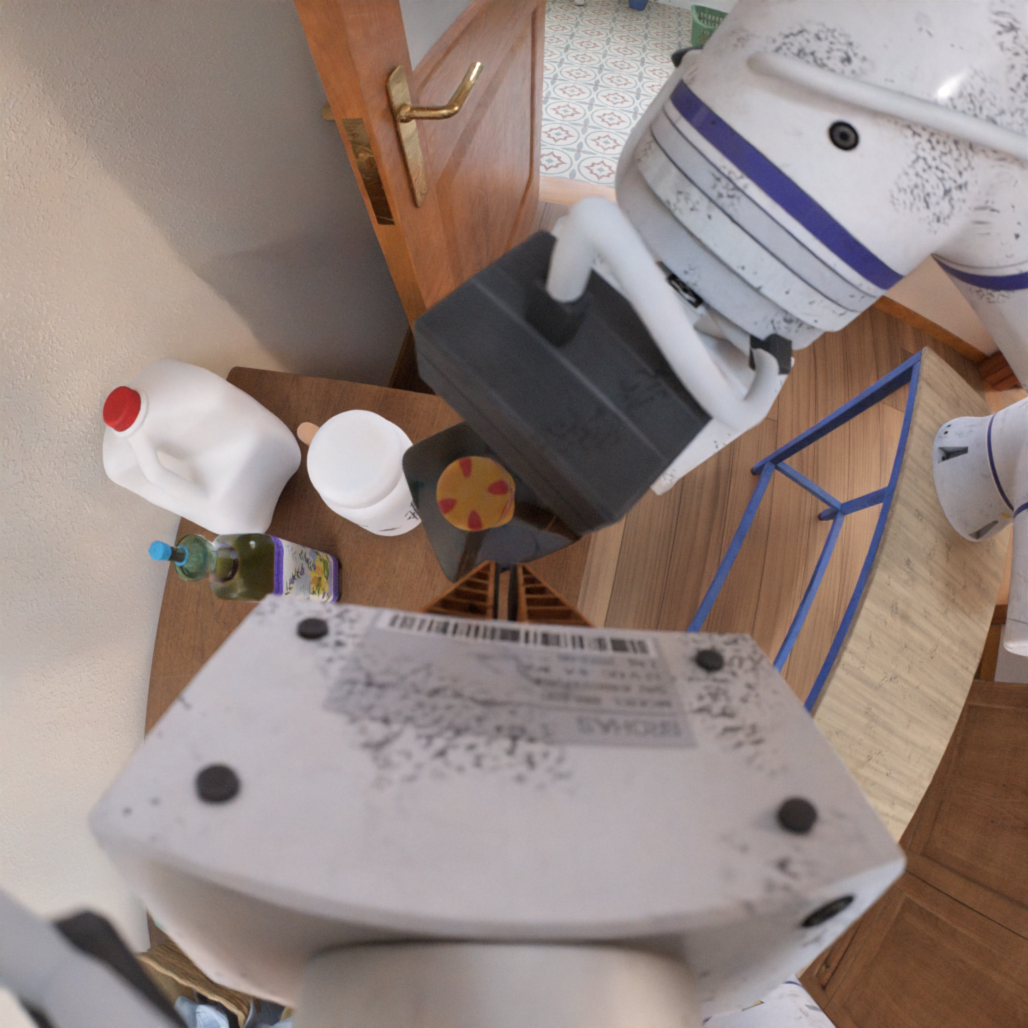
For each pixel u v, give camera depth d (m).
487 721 0.071
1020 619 0.353
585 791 0.059
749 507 1.234
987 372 1.390
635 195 0.137
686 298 0.143
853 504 1.160
